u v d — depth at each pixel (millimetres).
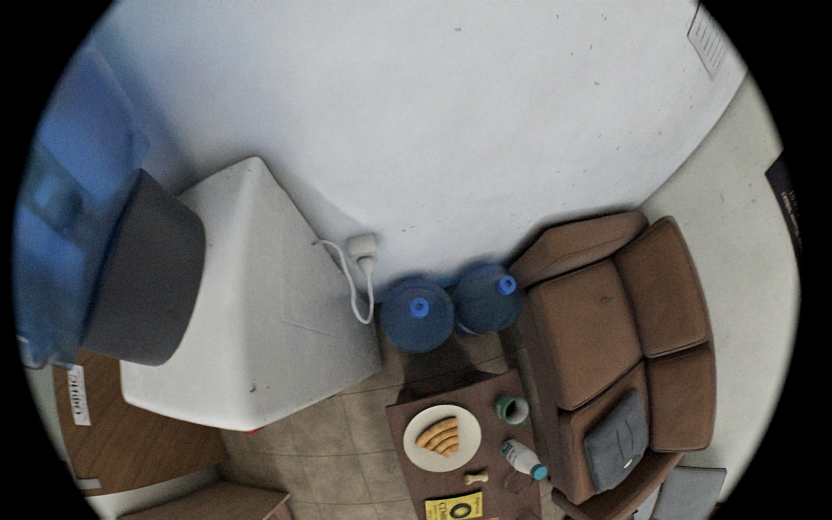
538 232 765
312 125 242
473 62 197
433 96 242
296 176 314
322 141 271
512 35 156
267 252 237
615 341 603
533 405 910
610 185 524
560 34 139
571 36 137
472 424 544
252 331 174
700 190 341
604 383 557
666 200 560
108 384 251
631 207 740
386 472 809
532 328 825
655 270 505
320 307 388
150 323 106
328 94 208
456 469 498
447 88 232
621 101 224
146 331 102
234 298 166
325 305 419
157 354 118
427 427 555
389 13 130
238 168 225
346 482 778
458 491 463
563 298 690
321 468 806
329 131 259
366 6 118
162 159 170
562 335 645
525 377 972
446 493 463
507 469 483
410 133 296
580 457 462
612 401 527
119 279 73
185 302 145
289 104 203
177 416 116
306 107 215
